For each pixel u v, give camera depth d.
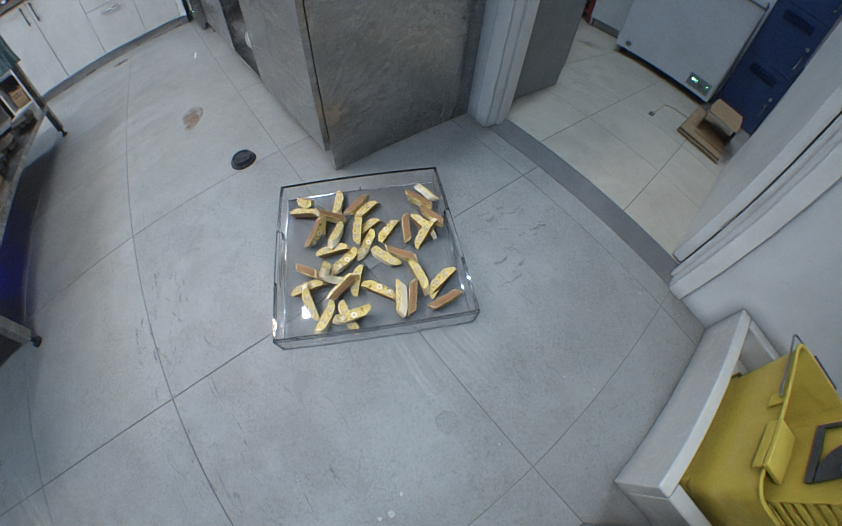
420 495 0.532
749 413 0.394
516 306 0.750
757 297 0.542
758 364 0.554
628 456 0.561
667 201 0.978
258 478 0.526
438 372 0.665
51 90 1.465
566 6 0.933
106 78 1.529
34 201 0.898
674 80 1.665
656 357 0.682
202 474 0.512
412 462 0.567
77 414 0.519
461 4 0.732
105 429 0.519
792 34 0.839
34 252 0.758
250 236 0.824
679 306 0.758
